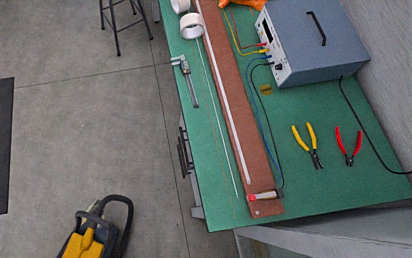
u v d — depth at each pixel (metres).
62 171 1.665
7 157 1.711
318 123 0.876
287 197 0.796
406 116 0.784
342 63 0.809
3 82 1.922
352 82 0.925
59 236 1.526
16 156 1.716
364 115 0.879
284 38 0.852
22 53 2.015
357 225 0.644
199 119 0.901
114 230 1.386
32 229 1.547
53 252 1.497
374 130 0.858
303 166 0.827
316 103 0.902
